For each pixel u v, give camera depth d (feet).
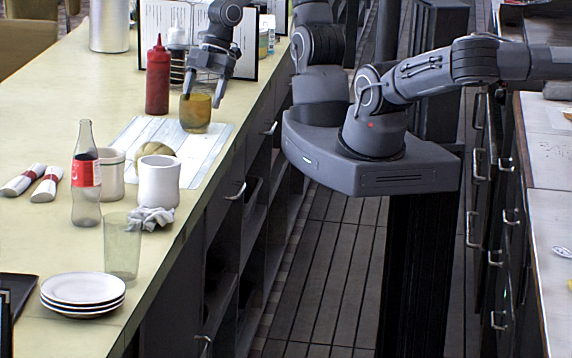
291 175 18.256
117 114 11.516
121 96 12.076
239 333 13.672
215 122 11.463
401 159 10.277
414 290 11.207
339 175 10.245
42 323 7.465
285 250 17.480
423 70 9.406
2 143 10.544
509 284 12.041
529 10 16.616
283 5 14.701
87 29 14.593
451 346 15.013
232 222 12.299
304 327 15.256
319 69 11.092
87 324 7.486
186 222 9.141
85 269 8.232
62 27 29.255
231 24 11.112
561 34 15.508
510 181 13.219
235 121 11.529
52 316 7.559
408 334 11.320
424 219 11.048
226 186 11.115
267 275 15.534
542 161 11.416
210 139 10.971
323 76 11.054
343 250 17.607
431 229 11.082
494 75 8.994
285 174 16.209
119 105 11.789
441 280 11.269
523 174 11.190
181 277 9.507
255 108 12.165
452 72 9.100
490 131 15.300
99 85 12.392
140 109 11.708
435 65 9.248
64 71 12.804
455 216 11.124
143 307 7.956
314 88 11.033
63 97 11.926
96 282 7.797
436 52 9.363
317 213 18.907
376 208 19.254
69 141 10.699
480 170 17.149
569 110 12.758
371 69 9.941
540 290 8.755
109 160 9.300
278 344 14.790
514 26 16.548
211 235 10.562
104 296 7.637
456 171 10.409
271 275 15.542
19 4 16.946
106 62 13.241
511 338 11.356
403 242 11.259
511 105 13.842
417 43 10.839
